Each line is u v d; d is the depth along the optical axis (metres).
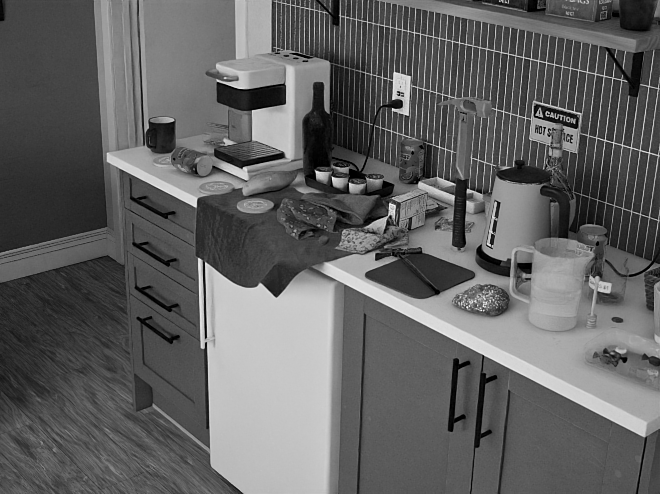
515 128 2.614
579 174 2.488
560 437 1.945
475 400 2.097
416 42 2.821
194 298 2.923
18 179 4.259
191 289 2.925
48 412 3.398
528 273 2.262
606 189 2.436
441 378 2.177
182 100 4.424
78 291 4.284
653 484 1.806
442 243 2.448
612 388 1.823
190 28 4.336
